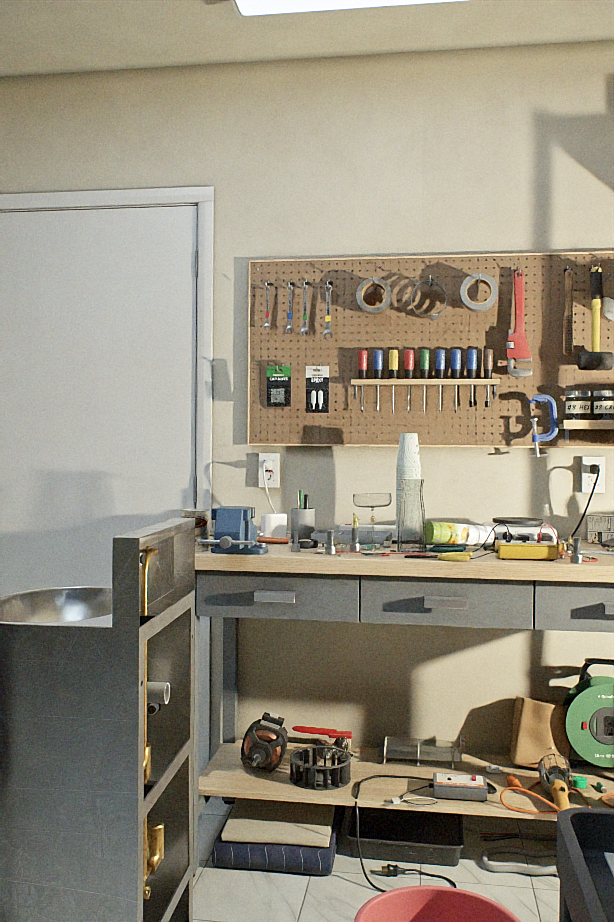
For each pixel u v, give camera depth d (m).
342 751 2.633
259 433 2.903
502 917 1.682
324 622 2.905
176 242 2.967
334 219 2.880
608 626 2.208
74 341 3.029
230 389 2.943
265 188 2.914
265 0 2.393
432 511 2.844
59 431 3.042
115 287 3.003
